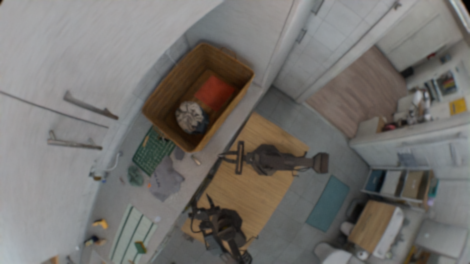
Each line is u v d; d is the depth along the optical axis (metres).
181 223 1.669
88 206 0.754
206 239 0.553
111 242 0.785
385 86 1.957
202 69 0.903
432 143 0.500
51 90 0.129
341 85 1.912
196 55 0.752
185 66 0.745
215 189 0.955
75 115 0.213
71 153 0.237
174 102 0.878
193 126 0.829
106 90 0.269
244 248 0.906
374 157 1.520
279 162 0.659
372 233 1.022
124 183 0.848
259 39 0.559
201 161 0.874
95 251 0.759
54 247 0.179
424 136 0.596
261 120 1.010
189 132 0.843
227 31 0.614
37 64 0.076
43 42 0.067
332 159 1.779
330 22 0.670
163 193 0.814
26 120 0.090
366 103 1.891
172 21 0.308
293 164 0.652
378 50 2.080
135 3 0.182
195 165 0.871
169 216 0.831
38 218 0.131
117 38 0.210
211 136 0.842
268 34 0.504
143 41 0.279
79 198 0.307
